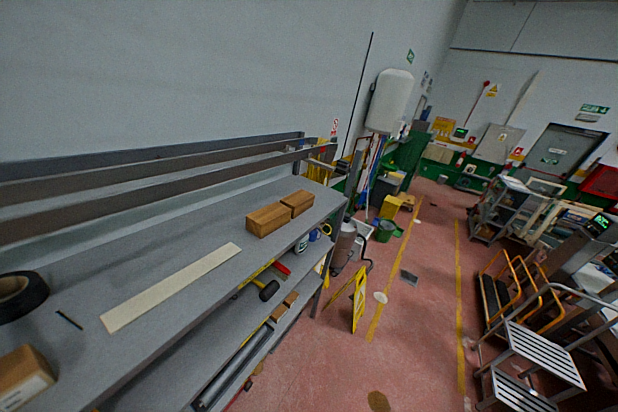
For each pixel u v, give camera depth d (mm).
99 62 493
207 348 764
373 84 1919
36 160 464
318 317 1932
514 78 4683
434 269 2796
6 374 327
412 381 1612
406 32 2152
